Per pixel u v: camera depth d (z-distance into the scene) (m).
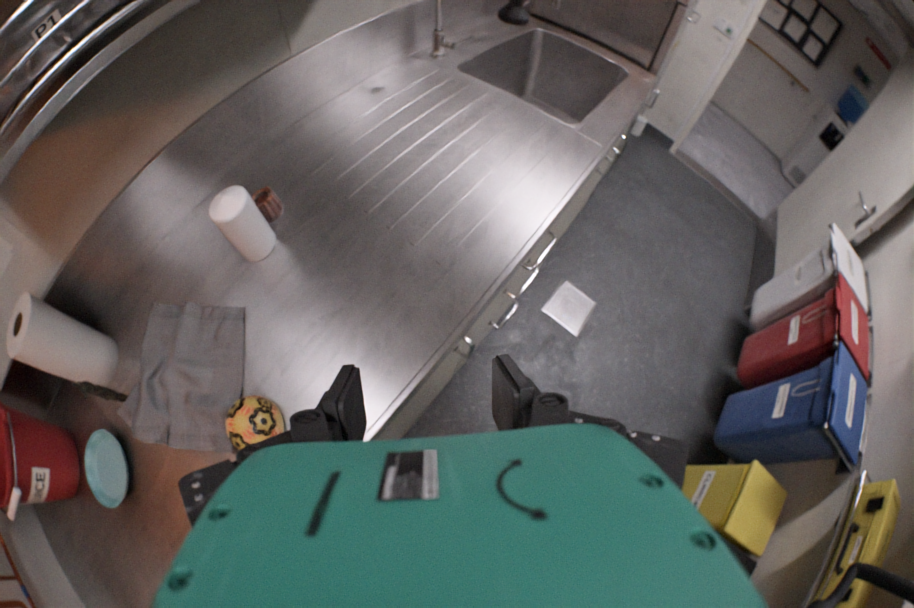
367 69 0.721
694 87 1.476
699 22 1.107
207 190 0.590
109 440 0.401
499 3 0.868
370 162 0.624
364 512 0.050
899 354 0.374
